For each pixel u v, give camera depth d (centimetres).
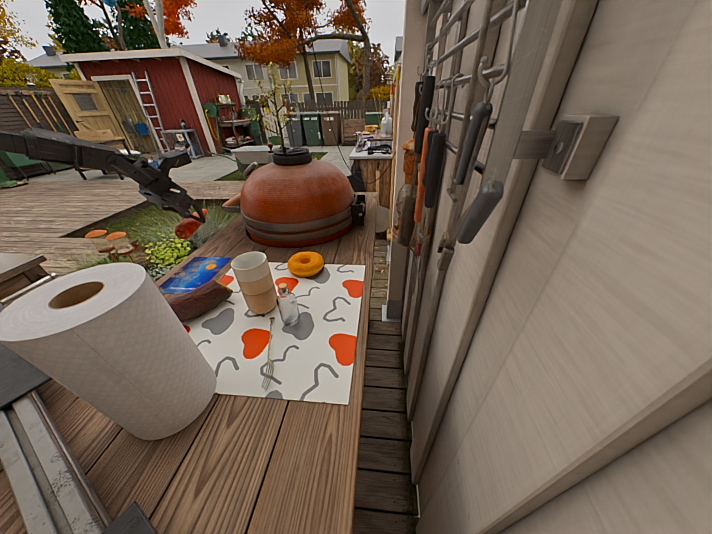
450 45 60.8
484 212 20.5
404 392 129.9
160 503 29.5
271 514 28.5
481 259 37.9
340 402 38.7
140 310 27.4
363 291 61.4
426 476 82.1
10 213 377.2
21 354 23.0
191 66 652.9
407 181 71.4
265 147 521.5
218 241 86.1
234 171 581.4
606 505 18.7
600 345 17.2
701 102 12.1
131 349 27.2
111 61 640.3
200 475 31.7
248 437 35.1
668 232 13.4
